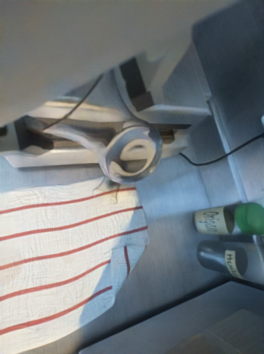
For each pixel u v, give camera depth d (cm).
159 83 6.8
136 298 35.1
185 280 39.8
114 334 32.1
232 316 29.2
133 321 33.8
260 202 37.2
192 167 49.8
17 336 27.4
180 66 26.8
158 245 39.8
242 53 37.5
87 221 35.9
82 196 36.8
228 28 39.9
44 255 31.7
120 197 39.3
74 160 33.7
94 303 32.2
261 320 26.9
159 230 40.9
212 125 44.6
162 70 6.0
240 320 27.7
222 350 23.2
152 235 40.0
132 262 34.8
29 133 9.0
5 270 29.2
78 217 35.5
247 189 39.4
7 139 8.8
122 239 37.3
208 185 47.8
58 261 32.2
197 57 32.8
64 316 30.2
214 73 44.4
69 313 30.6
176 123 27.5
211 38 44.2
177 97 24.7
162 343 26.4
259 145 36.2
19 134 9.2
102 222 36.8
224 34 40.9
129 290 35.1
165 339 27.1
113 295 33.1
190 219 44.7
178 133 36.9
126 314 33.7
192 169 49.6
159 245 39.9
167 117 25.0
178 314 32.8
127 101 21.4
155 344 26.5
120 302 33.9
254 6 34.5
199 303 35.1
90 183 38.2
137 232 38.8
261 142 35.8
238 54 38.4
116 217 38.1
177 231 42.5
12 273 29.4
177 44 5.0
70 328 30.0
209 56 45.3
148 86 6.9
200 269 41.8
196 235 44.0
